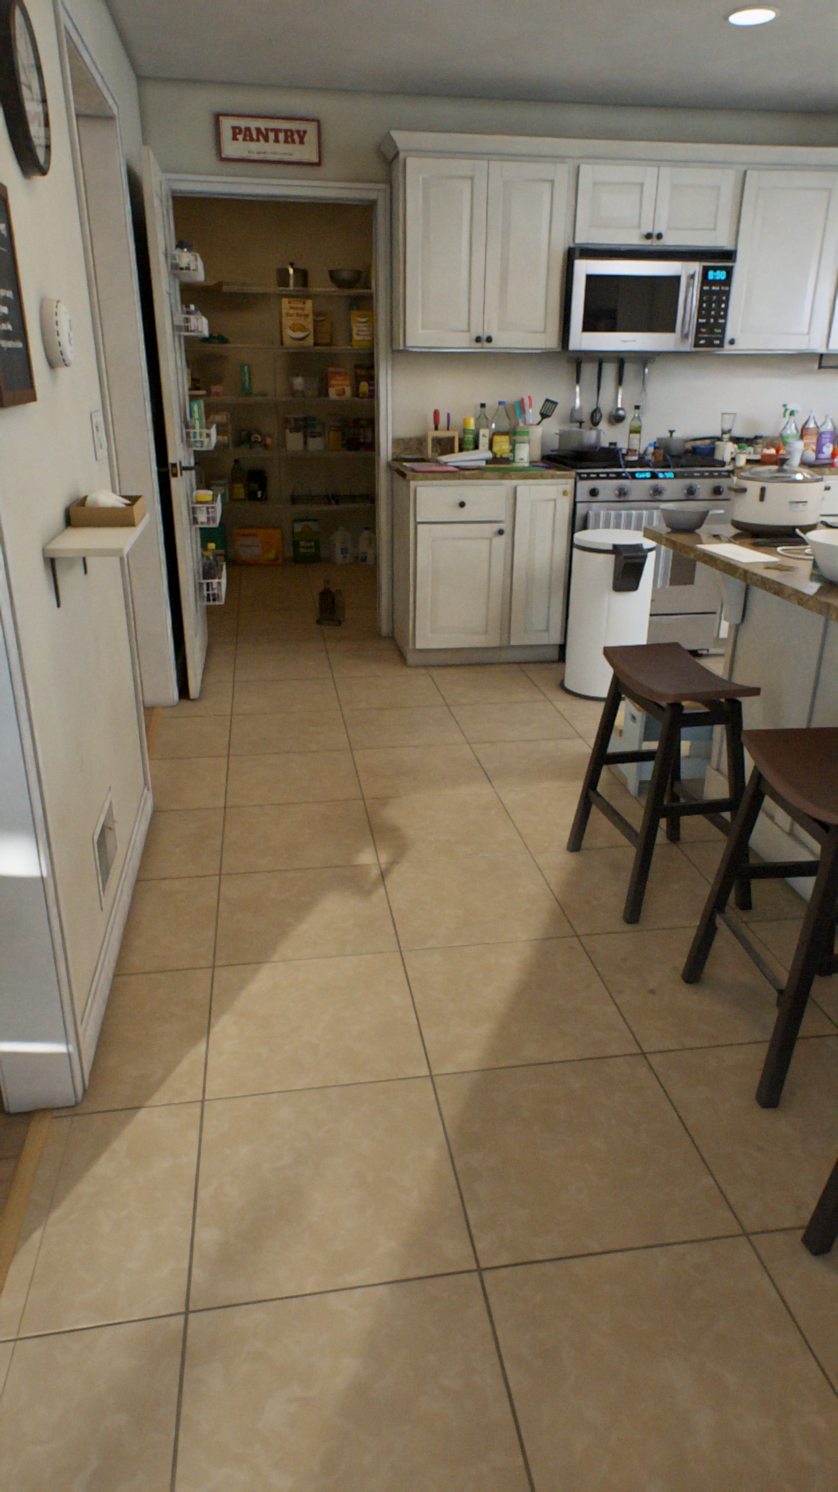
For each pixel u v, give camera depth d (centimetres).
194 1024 212.5
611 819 266.3
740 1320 148.9
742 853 213.4
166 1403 136.4
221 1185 171.4
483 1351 143.6
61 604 199.0
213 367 669.2
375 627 537.2
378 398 475.7
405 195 417.2
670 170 429.1
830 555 205.5
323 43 365.1
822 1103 192.3
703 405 502.0
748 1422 135.0
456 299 433.6
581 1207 167.7
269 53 377.9
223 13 336.7
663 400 497.6
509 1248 159.9
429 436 474.8
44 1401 136.8
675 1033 211.4
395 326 451.0
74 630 210.7
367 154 436.4
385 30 350.2
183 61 390.2
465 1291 152.6
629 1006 220.0
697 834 301.7
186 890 266.3
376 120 432.3
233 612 565.9
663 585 455.4
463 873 276.7
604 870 279.3
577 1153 179.0
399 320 435.8
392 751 364.0
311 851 288.3
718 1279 155.3
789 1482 128.3
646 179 428.7
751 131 459.1
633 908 251.4
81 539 194.4
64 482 209.3
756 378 501.5
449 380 476.8
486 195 420.5
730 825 258.5
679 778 286.7
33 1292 152.2
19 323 170.8
